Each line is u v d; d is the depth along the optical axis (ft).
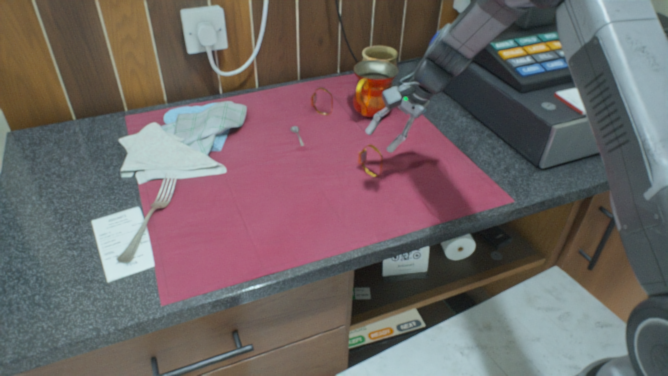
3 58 3.259
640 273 1.362
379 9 4.103
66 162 3.207
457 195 2.989
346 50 4.210
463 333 2.637
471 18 2.090
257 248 2.627
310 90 3.985
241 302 2.457
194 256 2.583
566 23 1.533
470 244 3.654
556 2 1.545
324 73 4.259
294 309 2.767
